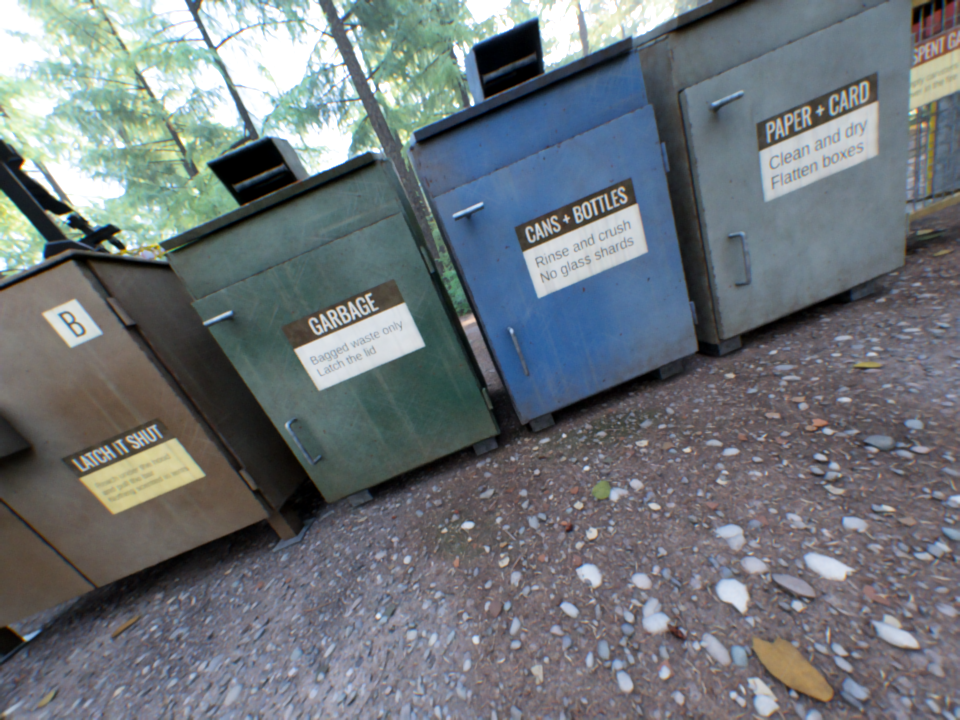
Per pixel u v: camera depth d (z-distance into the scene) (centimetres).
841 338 81.2
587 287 81.7
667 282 83.4
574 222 76.9
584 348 86.4
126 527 84.1
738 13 70.0
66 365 71.4
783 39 72.3
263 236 73.4
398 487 100.8
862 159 79.2
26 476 77.6
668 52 70.9
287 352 79.1
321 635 58.5
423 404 86.5
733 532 46.8
